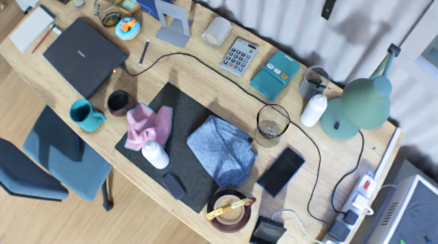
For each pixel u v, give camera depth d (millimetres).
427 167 1126
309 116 958
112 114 1008
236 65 1099
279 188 954
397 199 1000
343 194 954
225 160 957
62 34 1146
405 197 943
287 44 1145
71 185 1222
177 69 1107
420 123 978
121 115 1007
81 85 1063
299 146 1011
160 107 1056
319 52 1041
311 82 1053
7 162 842
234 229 871
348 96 647
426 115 928
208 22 1178
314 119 965
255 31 1208
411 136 1053
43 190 911
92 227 1603
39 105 1862
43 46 1155
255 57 1124
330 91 1079
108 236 1588
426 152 1063
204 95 1072
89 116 939
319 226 920
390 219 950
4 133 1790
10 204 1623
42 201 1642
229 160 958
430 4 607
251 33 1161
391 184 1113
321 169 984
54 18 1199
